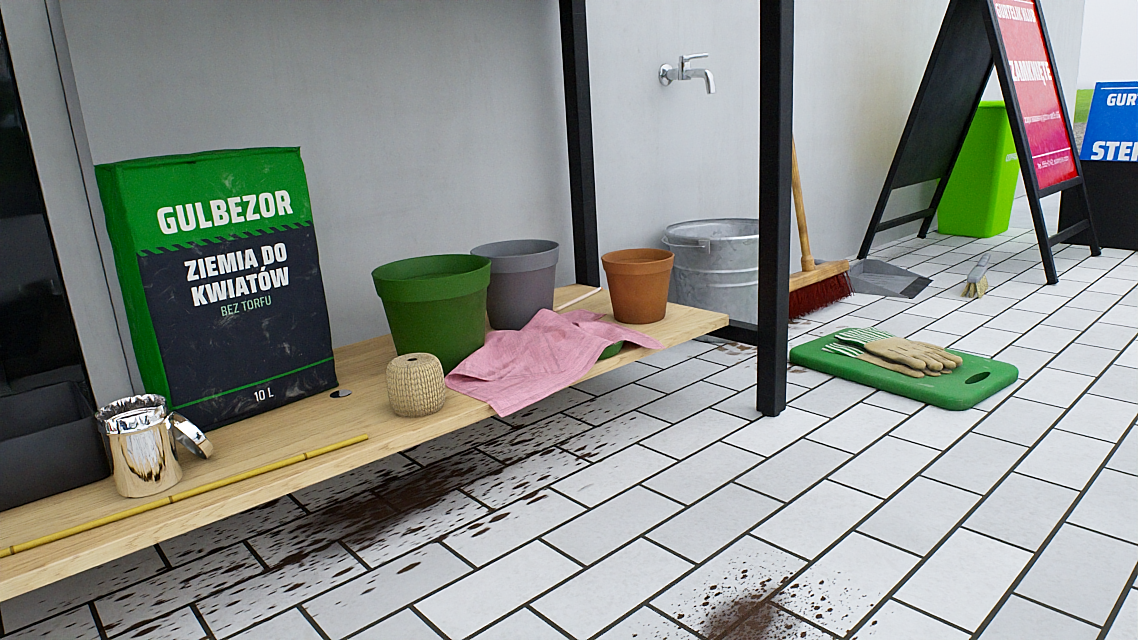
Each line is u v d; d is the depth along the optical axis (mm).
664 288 1300
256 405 997
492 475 1177
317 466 846
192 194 896
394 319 1083
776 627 798
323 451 873
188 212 893
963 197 2720
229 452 895
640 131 1749
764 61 1155
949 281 2147
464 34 1388
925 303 1946
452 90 1393
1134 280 2041
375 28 1269
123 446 773
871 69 2424
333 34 1222
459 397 1026
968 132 2635
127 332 1131
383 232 1352
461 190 1448
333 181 1270
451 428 964
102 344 1178
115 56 1017
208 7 1086
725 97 1938
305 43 1194
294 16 1174
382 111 1307
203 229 909
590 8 1580
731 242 1624
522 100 1505
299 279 1017
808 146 2247
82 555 692
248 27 1130
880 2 2390
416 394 950
